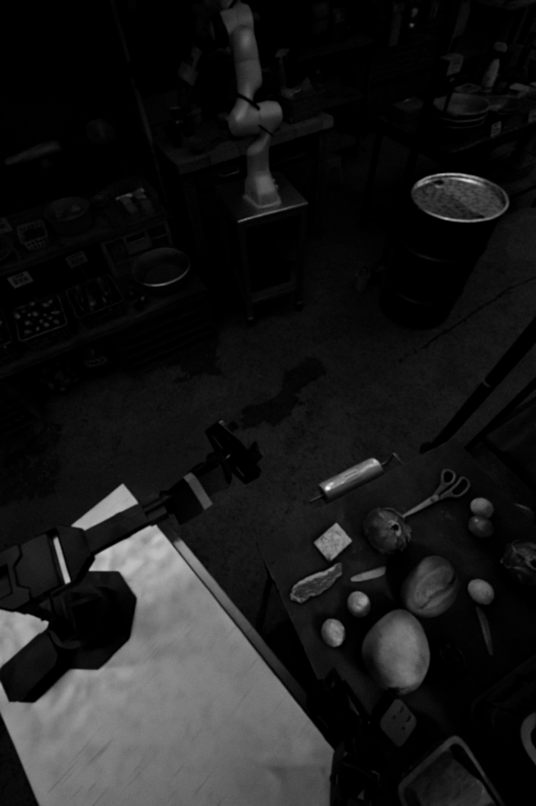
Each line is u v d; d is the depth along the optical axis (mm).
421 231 1838
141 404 2087
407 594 779
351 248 2804
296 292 2296
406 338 2267
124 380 2191
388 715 509
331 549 871
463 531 894
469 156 2094
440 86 1688
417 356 2184
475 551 868
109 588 900
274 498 1745
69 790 712
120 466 1875
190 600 885
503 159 2980
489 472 1765
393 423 1939
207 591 894
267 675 796
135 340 2005
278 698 774
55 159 1979
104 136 1928
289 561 875
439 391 2038
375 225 2958
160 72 2631
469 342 2225
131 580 916
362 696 730
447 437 1642
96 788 711
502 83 2273
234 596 1522
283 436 1928
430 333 2281
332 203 3173
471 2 3378
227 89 2184
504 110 2068
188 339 2208
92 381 2199
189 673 805
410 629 707
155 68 2600
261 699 774
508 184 2763
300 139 2521
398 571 852
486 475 970
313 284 2592
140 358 2262
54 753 743
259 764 719
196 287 2018
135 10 1671
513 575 794
